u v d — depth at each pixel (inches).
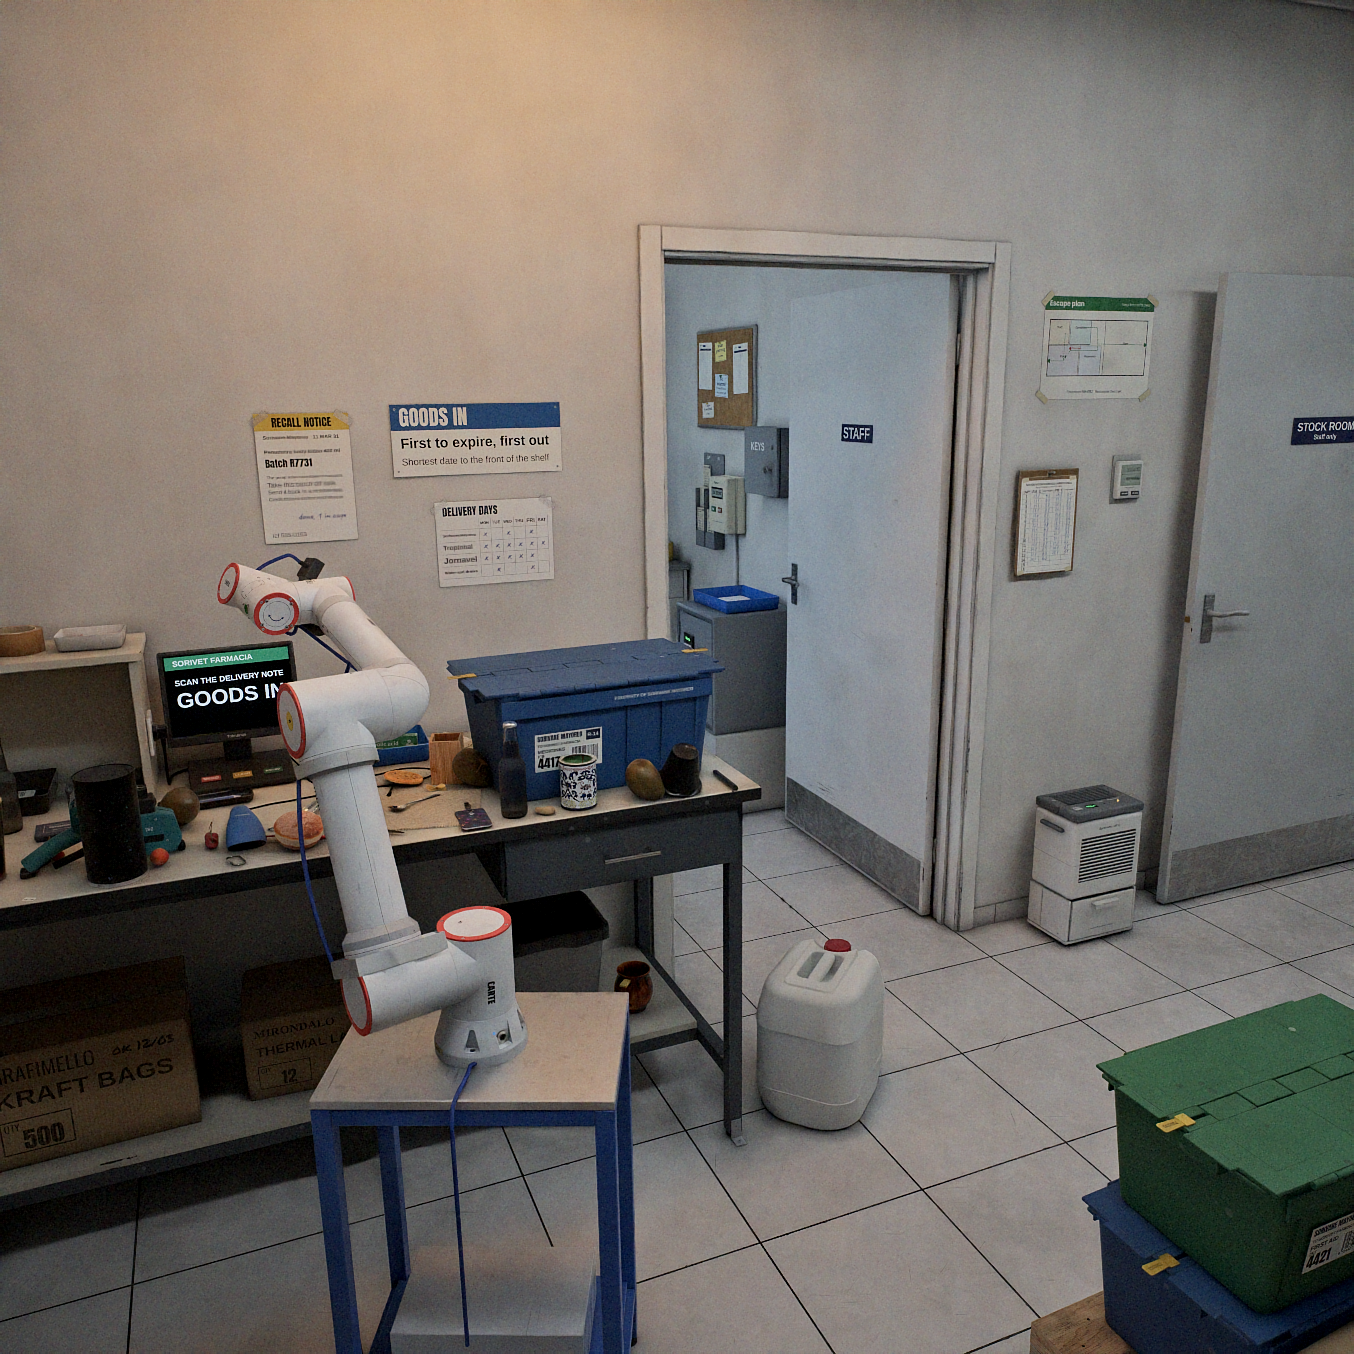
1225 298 133.72
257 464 101.50
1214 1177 67.23
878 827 158.38
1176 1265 70.00
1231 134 135.45
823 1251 92.61
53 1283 90.19
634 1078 116.23
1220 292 134.26
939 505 137.09
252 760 102.00
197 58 92.85
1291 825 159.86
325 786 66.46
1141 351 137.40
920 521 141.09
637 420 114.56
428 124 100.77
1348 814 164.20
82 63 89.91
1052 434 135.14
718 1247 93.17
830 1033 104.13
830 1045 104.35
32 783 98.77
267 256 98.14
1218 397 136.67
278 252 98.40
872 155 118.03
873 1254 92.22
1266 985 132.81
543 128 104.65
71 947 104.72
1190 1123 67.73
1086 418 136.57
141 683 95.15
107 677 100.08
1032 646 141.30
